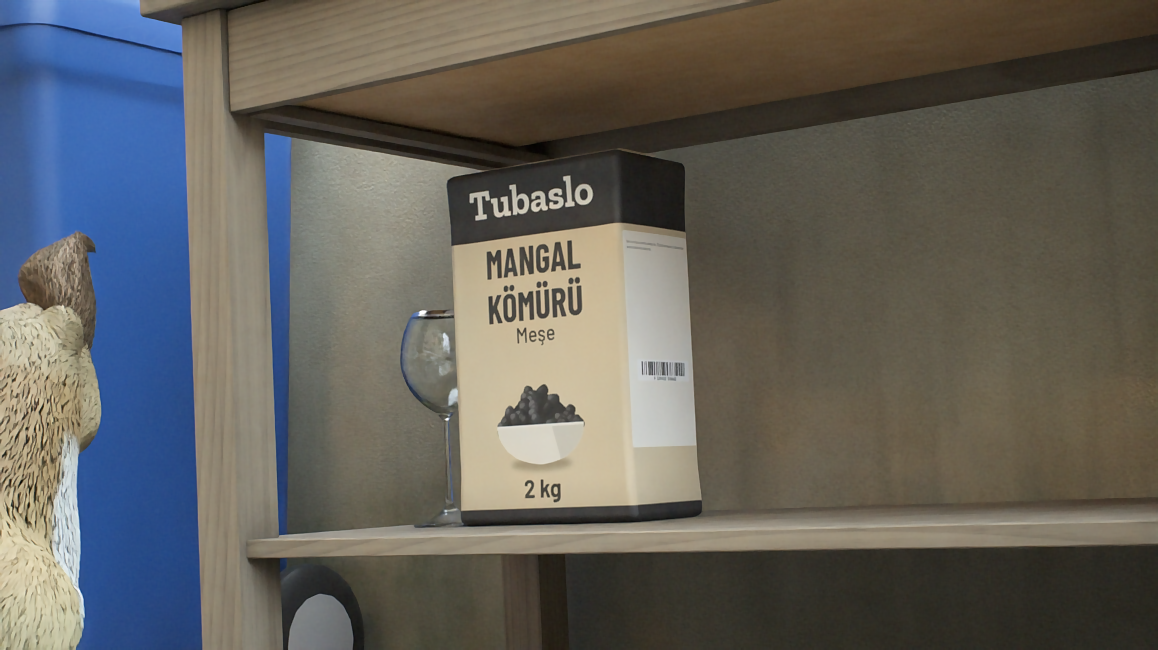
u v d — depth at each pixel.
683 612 2.160
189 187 1.816
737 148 2.132
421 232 2.408
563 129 2.041
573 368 1.791
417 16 1.656
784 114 2.009
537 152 2.204
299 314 2.533
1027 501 1.830
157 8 1.806
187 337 2.196
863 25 1.615
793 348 2.083
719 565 2.133
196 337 1.805
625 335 1.761
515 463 1.831
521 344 1.828
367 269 2.462
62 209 2.042
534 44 1.579
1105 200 1.877
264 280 1.819
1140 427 1.851
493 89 1.811
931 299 1.986
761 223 2.111
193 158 1.813
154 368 2.150
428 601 2.386
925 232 1.992
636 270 1.779
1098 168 1.882
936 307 1.983
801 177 2.082
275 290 2.327
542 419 1.811
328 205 2.506
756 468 2.107
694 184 2.165
